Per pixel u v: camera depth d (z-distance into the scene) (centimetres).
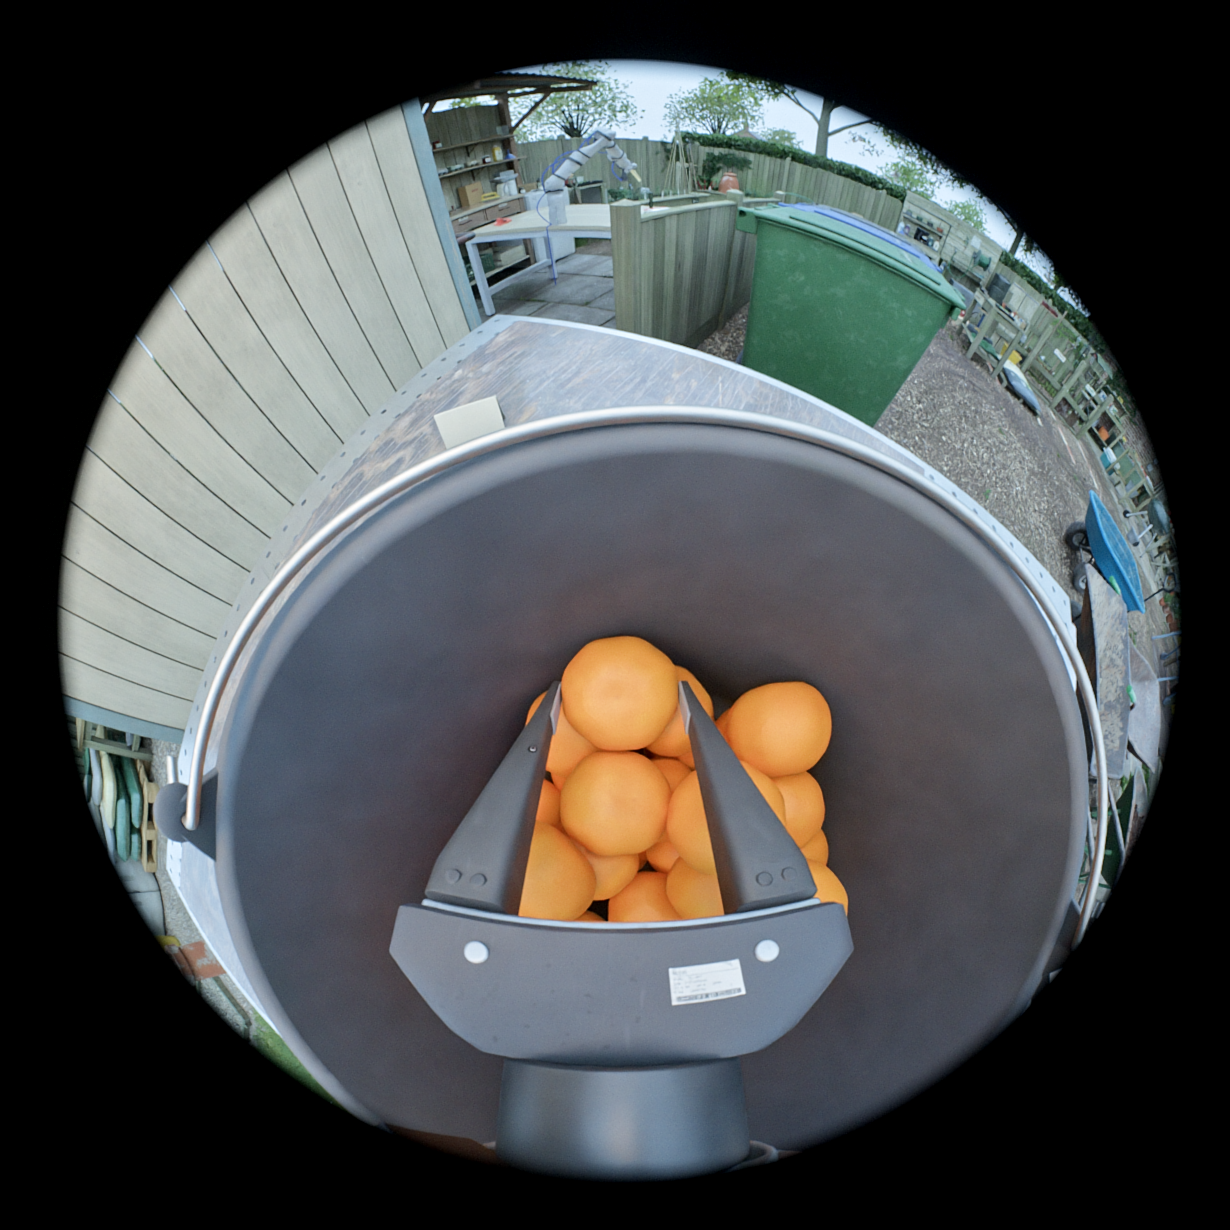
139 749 89.8
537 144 142.3
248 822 6.2
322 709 9.2
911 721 13.5
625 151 208.4
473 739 20.1
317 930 7.3
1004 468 149.5
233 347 26.8
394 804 14.1
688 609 17.6
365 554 7.8
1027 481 148.1
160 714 35.8
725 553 12.8
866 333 73.2
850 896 16.2
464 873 8.2
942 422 162.1
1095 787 73.6
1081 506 143.9
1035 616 6.3
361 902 10.4
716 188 338.7
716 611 17.4
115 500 16.0
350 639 9.1
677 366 47.8
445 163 107.6
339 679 9.5
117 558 19.9
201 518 38.5
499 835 9.6
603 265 234.7
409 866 14.5
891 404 163.0
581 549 12.2
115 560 19.5
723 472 9.2
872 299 61.6
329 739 9.8
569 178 177.2
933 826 12.0
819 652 16.6
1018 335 131.3
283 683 7.5
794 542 11.3
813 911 6.5
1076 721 5.1
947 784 11.5
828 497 9.0
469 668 15.5
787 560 12.3
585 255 249.8
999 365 179.7
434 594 10.6
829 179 218.7
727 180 292.7
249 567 55.1
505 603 13.4
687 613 18.0
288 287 28.5
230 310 20.8
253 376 34.9
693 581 15.0
